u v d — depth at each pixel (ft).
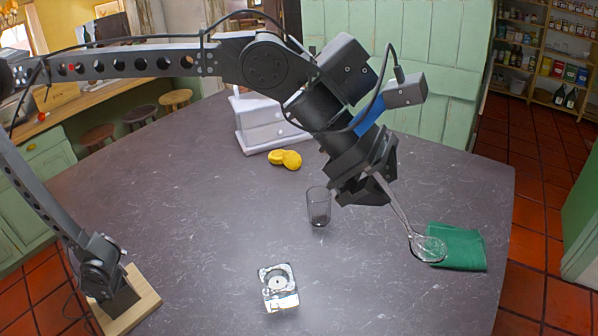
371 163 0.960
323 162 3.259
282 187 2.922
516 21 9.285
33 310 3.746
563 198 5.593
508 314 3.578
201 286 1.948
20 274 4.418
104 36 10.282
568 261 3.769
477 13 2.996
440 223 2.272
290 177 3.058
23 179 1.038
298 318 1.719
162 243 2.315
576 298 3.378
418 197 2.644
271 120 3.366
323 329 1.639
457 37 3.309
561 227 4.848
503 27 9.918
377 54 4.043
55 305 3.953
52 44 16.729
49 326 3.538
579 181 4.588
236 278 2.013
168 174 3.231
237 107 3.210
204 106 5.001
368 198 1.059
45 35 15.961
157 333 1.593
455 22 3.216
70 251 2.172
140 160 3.548
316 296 1.858
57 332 3.478
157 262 2.133
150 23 7.417
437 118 4.078
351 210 2.575
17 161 1.020
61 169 5.150
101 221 2.547
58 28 16.676
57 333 3.461
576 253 3.600
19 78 0.777
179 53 0.884
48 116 4.806
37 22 14.756
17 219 4.367
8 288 4.032
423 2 3.293
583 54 8.547
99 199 2.860
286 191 2.864
